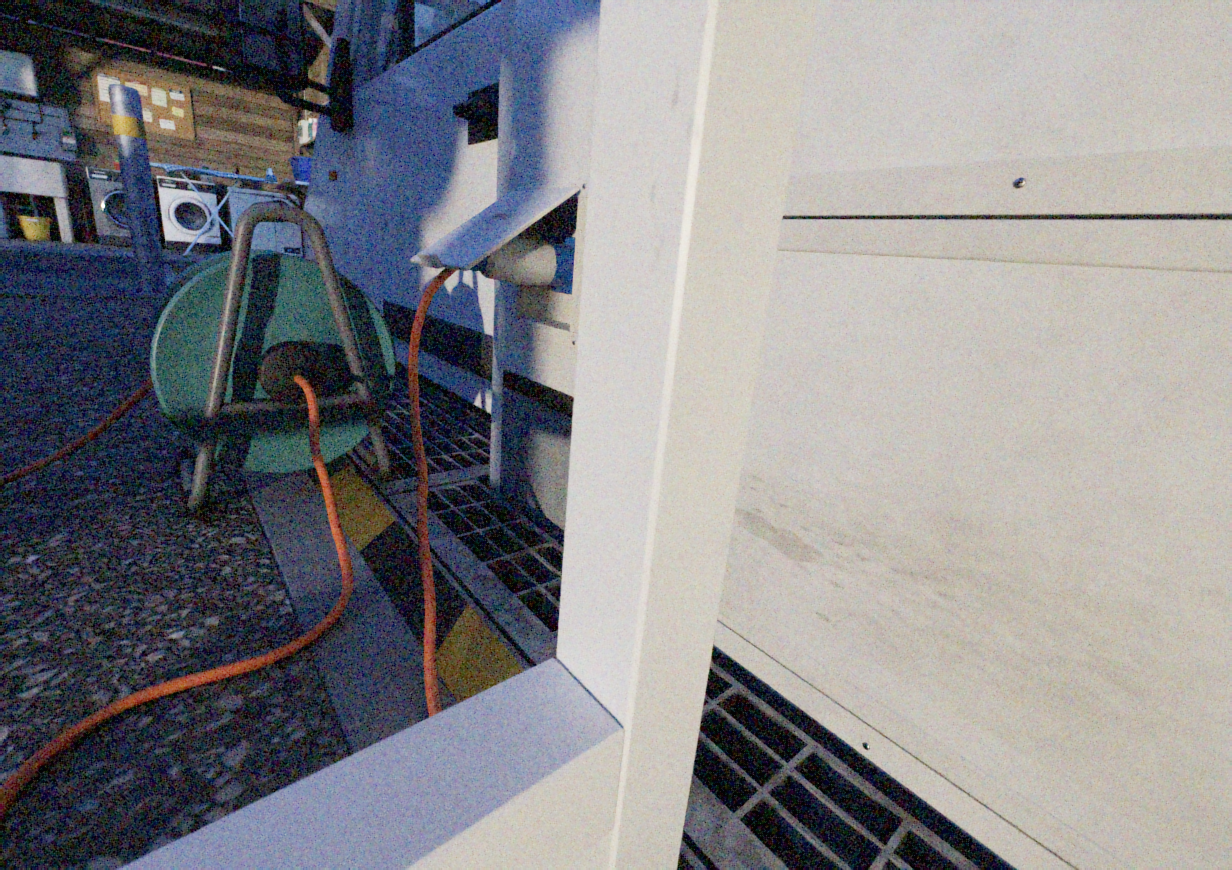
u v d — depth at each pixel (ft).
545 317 2.649
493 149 3.353
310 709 1.400
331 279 2.295
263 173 26.091
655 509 0.467
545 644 1.716
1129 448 0.964
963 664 1.215
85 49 21.518
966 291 1.129
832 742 1.521
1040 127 1.024
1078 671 1.057
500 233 1.965
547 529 2.584
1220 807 0.927
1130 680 0.999
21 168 19.877
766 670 1.646
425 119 4.073
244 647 1.587
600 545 0.528
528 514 2.710
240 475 2.707
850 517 1.382
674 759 0.607
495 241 1.914
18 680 1.404
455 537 2.302
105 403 3.534
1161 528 0.944
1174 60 0.885
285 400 2.294
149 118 23.066
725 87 0.388
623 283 0.459
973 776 1.220
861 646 1.399
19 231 21.584
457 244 2.082
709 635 0.585
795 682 1.570
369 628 1.713
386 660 1.589
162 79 23.040
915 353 1.219
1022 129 1.045
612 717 0.546
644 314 0.444
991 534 1.144
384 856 0.399
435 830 0.420
